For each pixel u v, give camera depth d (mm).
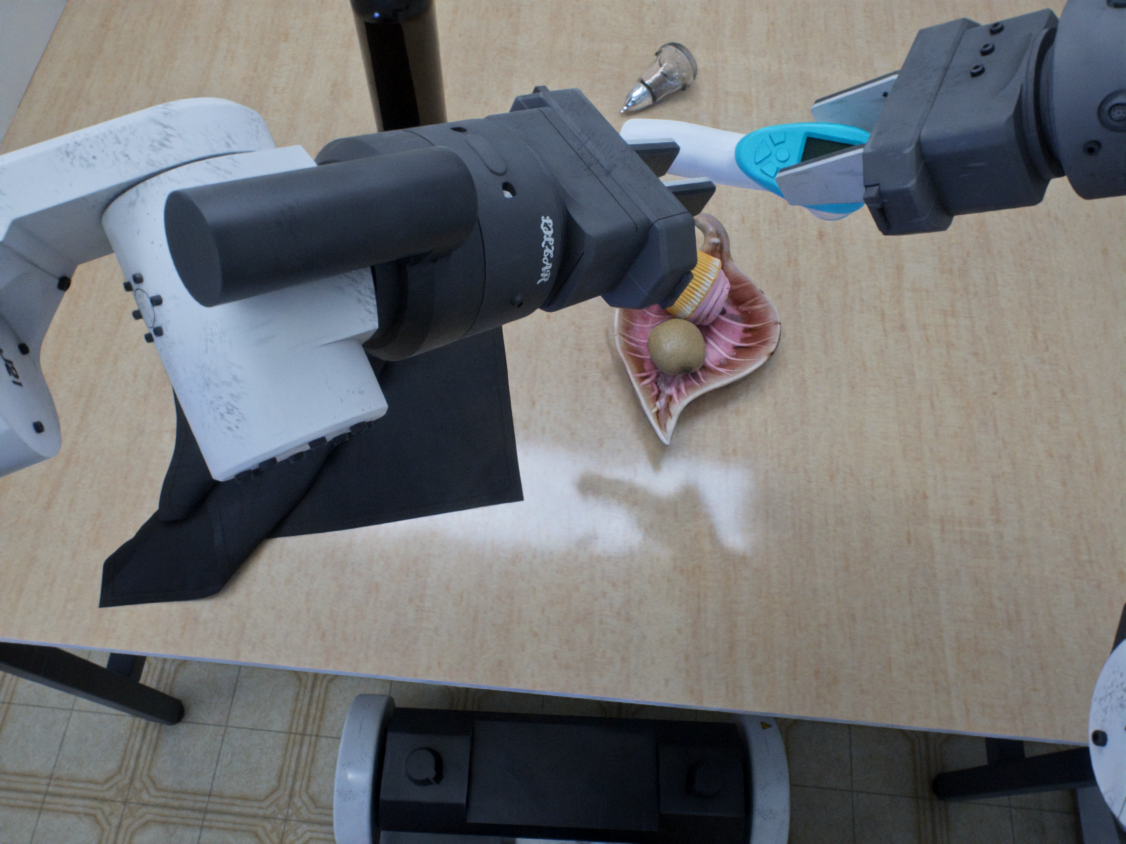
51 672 972
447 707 1362
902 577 714
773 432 766
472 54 946
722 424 768
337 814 1129
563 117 418
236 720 1345
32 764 1311
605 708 1368
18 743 1322
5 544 705
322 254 271
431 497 731
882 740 1360
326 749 1332
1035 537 732
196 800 1297
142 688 1198
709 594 704
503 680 671
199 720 1344
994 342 811
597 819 1125
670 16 979
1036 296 834
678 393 758
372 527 720
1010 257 853
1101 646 695
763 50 961
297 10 967
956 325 818
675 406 745
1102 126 355
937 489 748
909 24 984
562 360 790
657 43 961
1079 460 763
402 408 764
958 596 709
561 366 788
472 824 1121
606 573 709
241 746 1330
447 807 1112
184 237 259
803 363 796
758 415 773
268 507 708
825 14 987
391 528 720
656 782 1146
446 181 298
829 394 783
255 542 697
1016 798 1329
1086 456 765
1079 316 826
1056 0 1008
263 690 1365
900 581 713
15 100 892
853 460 757
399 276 329
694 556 717
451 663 676
